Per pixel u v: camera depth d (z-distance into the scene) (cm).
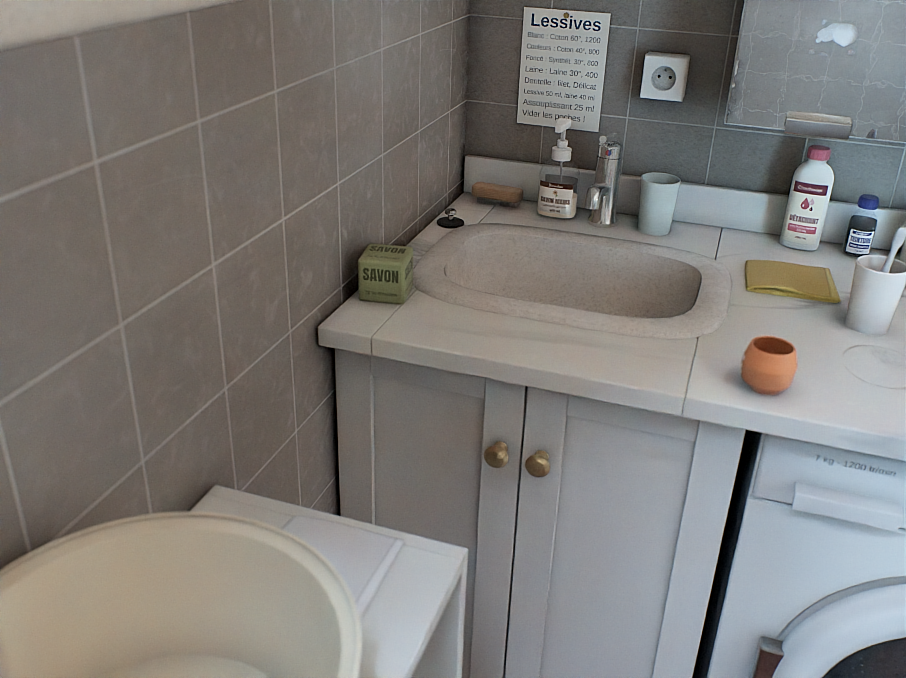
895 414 103.3
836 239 151.8
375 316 121.8
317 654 70.5
